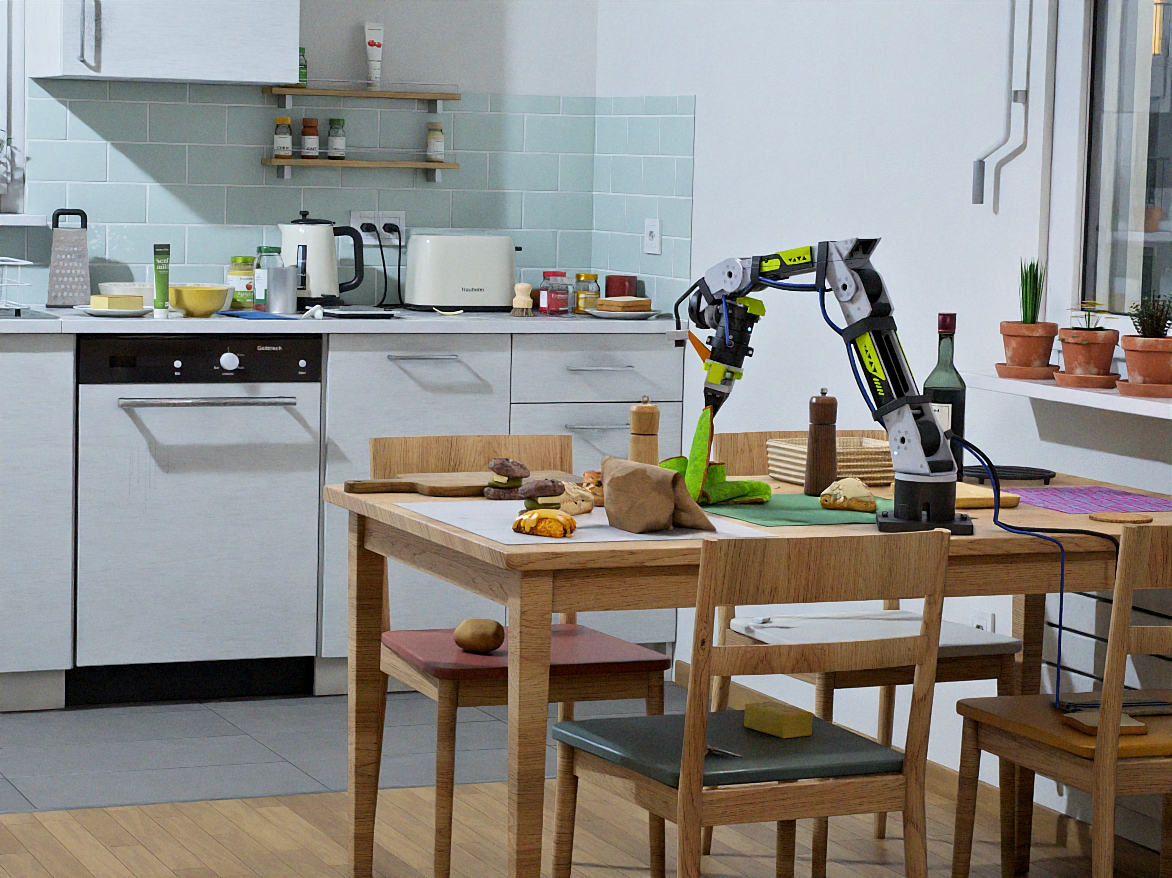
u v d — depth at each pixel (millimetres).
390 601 6969
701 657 3950
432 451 5240
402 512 4533
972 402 5936
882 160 6267
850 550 3989
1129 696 4700
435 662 4850
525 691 4174
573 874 5311
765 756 4155
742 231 6899
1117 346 5450
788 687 6713
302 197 7407
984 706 4581
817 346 6556
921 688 4114
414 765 6219
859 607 6392
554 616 7138
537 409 7067
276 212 7383
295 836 5551
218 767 6152
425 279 7275
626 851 5497
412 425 6946
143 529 6726
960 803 4624
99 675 6806
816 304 6557
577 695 4909
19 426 6583
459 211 7573
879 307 4541
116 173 7216
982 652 5173
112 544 6701
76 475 6673
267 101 7346
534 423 7067
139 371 6681
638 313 7148
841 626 5335
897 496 4481
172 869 5276
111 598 6713
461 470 5262
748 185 6866
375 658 4862
